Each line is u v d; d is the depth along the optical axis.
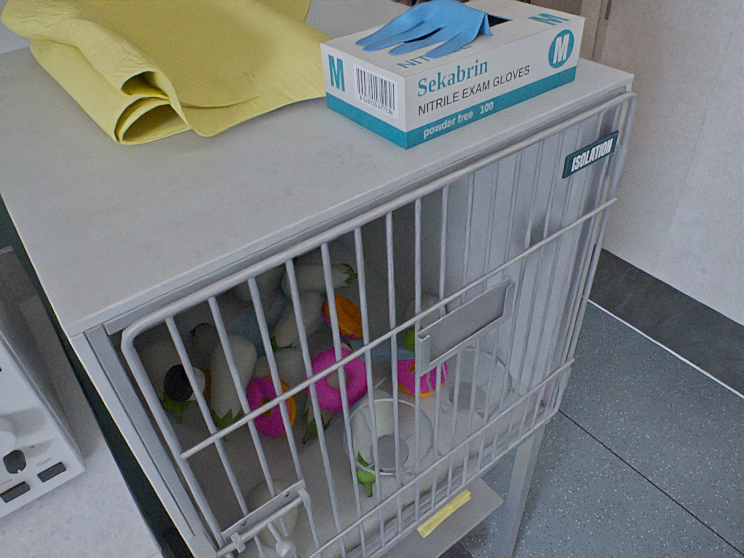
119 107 0.502
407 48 0.510
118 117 0.499
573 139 0.708
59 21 0.614
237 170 0.491
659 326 1.980
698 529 1.517
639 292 1.989
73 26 0.561
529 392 0.837
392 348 0.564
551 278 0.706
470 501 1.229
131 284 0.380
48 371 0.862
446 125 0.520
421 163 0.484
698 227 1.704
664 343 1.994
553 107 0.558
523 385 1.025
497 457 0.907
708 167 1.599
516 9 0.596
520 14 0.581
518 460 1.107
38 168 0.515
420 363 0.588
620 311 2.097
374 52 0.512
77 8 0.621
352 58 0.509
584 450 1.725
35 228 0.438
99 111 0.530
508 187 0.839
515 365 1.018
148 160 0.514
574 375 1.948
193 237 0.418
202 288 0.402
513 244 0.884
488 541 1.529
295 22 0.639
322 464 0.924
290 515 0.801
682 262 1.800
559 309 0.766
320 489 0.890
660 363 1.968
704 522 1.531
